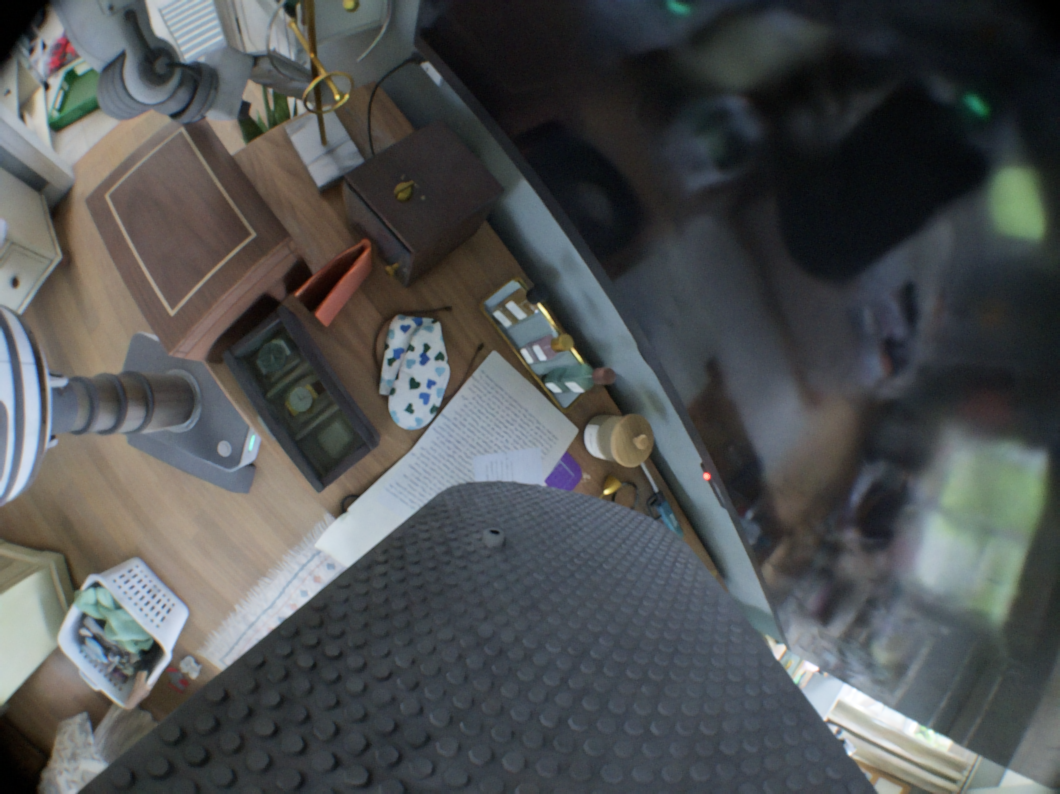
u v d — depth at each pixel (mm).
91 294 632
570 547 101
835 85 59
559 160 181
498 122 188
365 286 460
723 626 66
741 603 969
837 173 80
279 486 1079
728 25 66
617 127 136
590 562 92
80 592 447
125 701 462
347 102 407
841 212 89
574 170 179
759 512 277
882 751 1004
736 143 102
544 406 593
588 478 643
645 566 96
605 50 105
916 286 80
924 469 113
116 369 731
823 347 134
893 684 224
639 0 77
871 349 112
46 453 529
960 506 99
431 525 93
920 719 197
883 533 158
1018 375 55
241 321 338
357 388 464
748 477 258
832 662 336
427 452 512
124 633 533
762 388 186
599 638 59
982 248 51
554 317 598
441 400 518
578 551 99
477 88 173
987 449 77
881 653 220
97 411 347
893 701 239
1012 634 73
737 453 250
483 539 91
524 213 498
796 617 349
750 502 279
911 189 62
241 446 835
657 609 72
